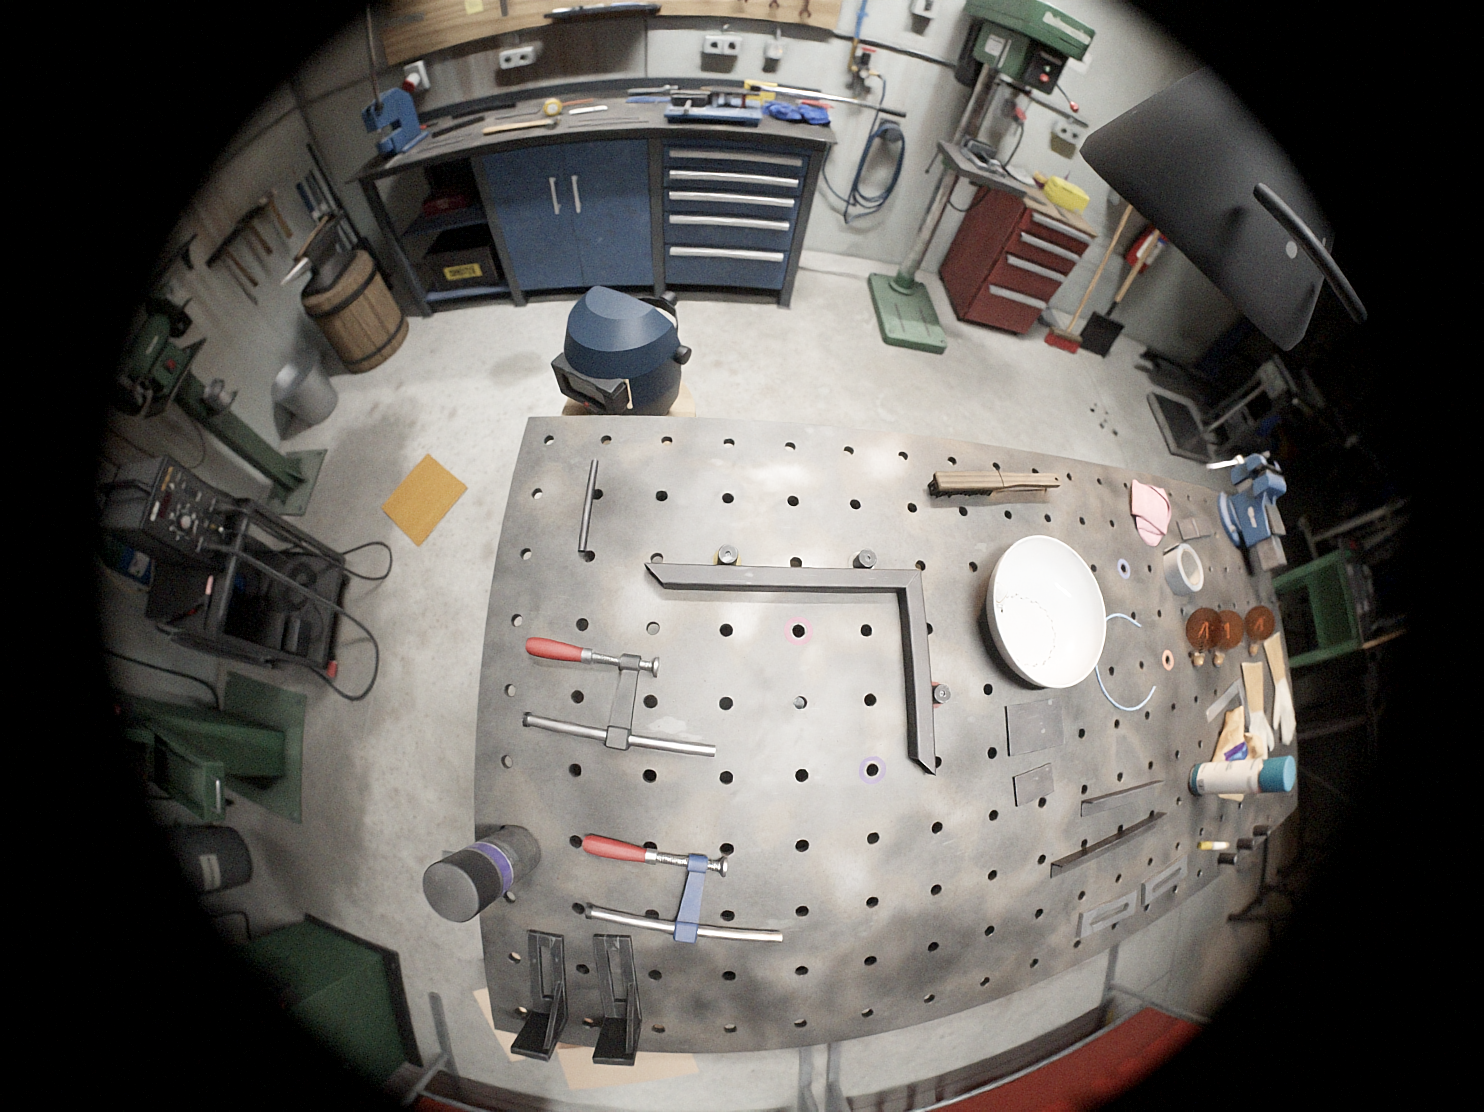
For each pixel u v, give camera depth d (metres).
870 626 0.650
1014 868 0.526
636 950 0.447
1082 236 1.482
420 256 1.992
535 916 0.446
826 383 1.900
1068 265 1.685
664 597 0.633
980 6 0.769
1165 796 0.576
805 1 0.952
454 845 1.096
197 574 0.707
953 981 0.451
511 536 0.638
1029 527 0.746
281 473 1.330
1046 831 0.550
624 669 0.571
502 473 1.588
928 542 0.709
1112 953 1.061
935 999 0.438
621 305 0.728
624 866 0.492
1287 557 2.057
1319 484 2.661
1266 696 0.676
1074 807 0.566
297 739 1.089
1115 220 1.717
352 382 1.679
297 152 0.985
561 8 0.902
